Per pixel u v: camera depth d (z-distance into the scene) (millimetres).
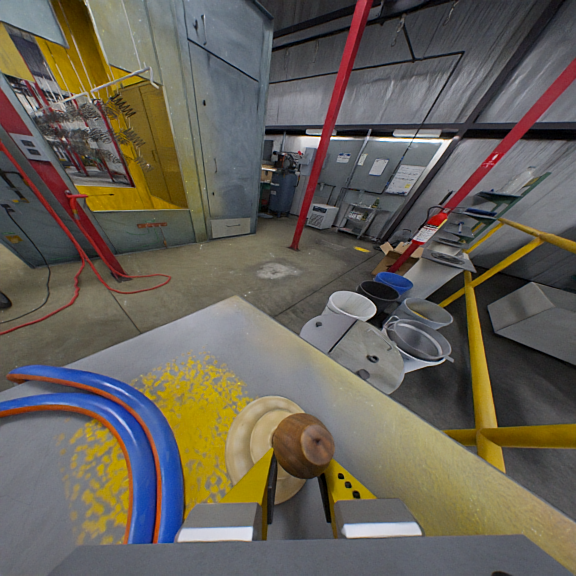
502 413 955
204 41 1325
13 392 167
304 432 66
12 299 1163
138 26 1118
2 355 865
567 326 1226
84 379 166
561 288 2682
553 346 1320
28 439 143
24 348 907
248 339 256
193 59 1344
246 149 2045
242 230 2827
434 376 1097
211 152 1821
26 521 112
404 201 3338
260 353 239
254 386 202
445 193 2943
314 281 1922
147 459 134
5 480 125
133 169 2607
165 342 234
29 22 907
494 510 144
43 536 109
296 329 1278
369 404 202
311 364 236
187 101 1459
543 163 2265
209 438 158
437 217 1396
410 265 1952
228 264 1989
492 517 141
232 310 304
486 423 471
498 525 138
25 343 929
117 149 4172
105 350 214
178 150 1646
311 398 199
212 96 1552
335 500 61
